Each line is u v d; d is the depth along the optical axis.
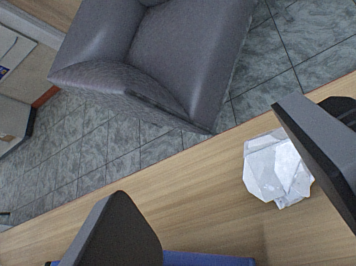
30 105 3.350
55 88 3.144
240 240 0.275
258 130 0.309
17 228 0.591
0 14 2.360
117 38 1.432
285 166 0.246
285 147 0.249
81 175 2.223
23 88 3.112
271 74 1.430
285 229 0.252
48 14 2.493
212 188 0.319
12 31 2.476
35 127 3.231
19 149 3.306
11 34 2.501
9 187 3.082
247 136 0.315
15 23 2.441
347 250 0.217
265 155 0.256
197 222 0.315
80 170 2.260
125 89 0.898
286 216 0.256
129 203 0.080
